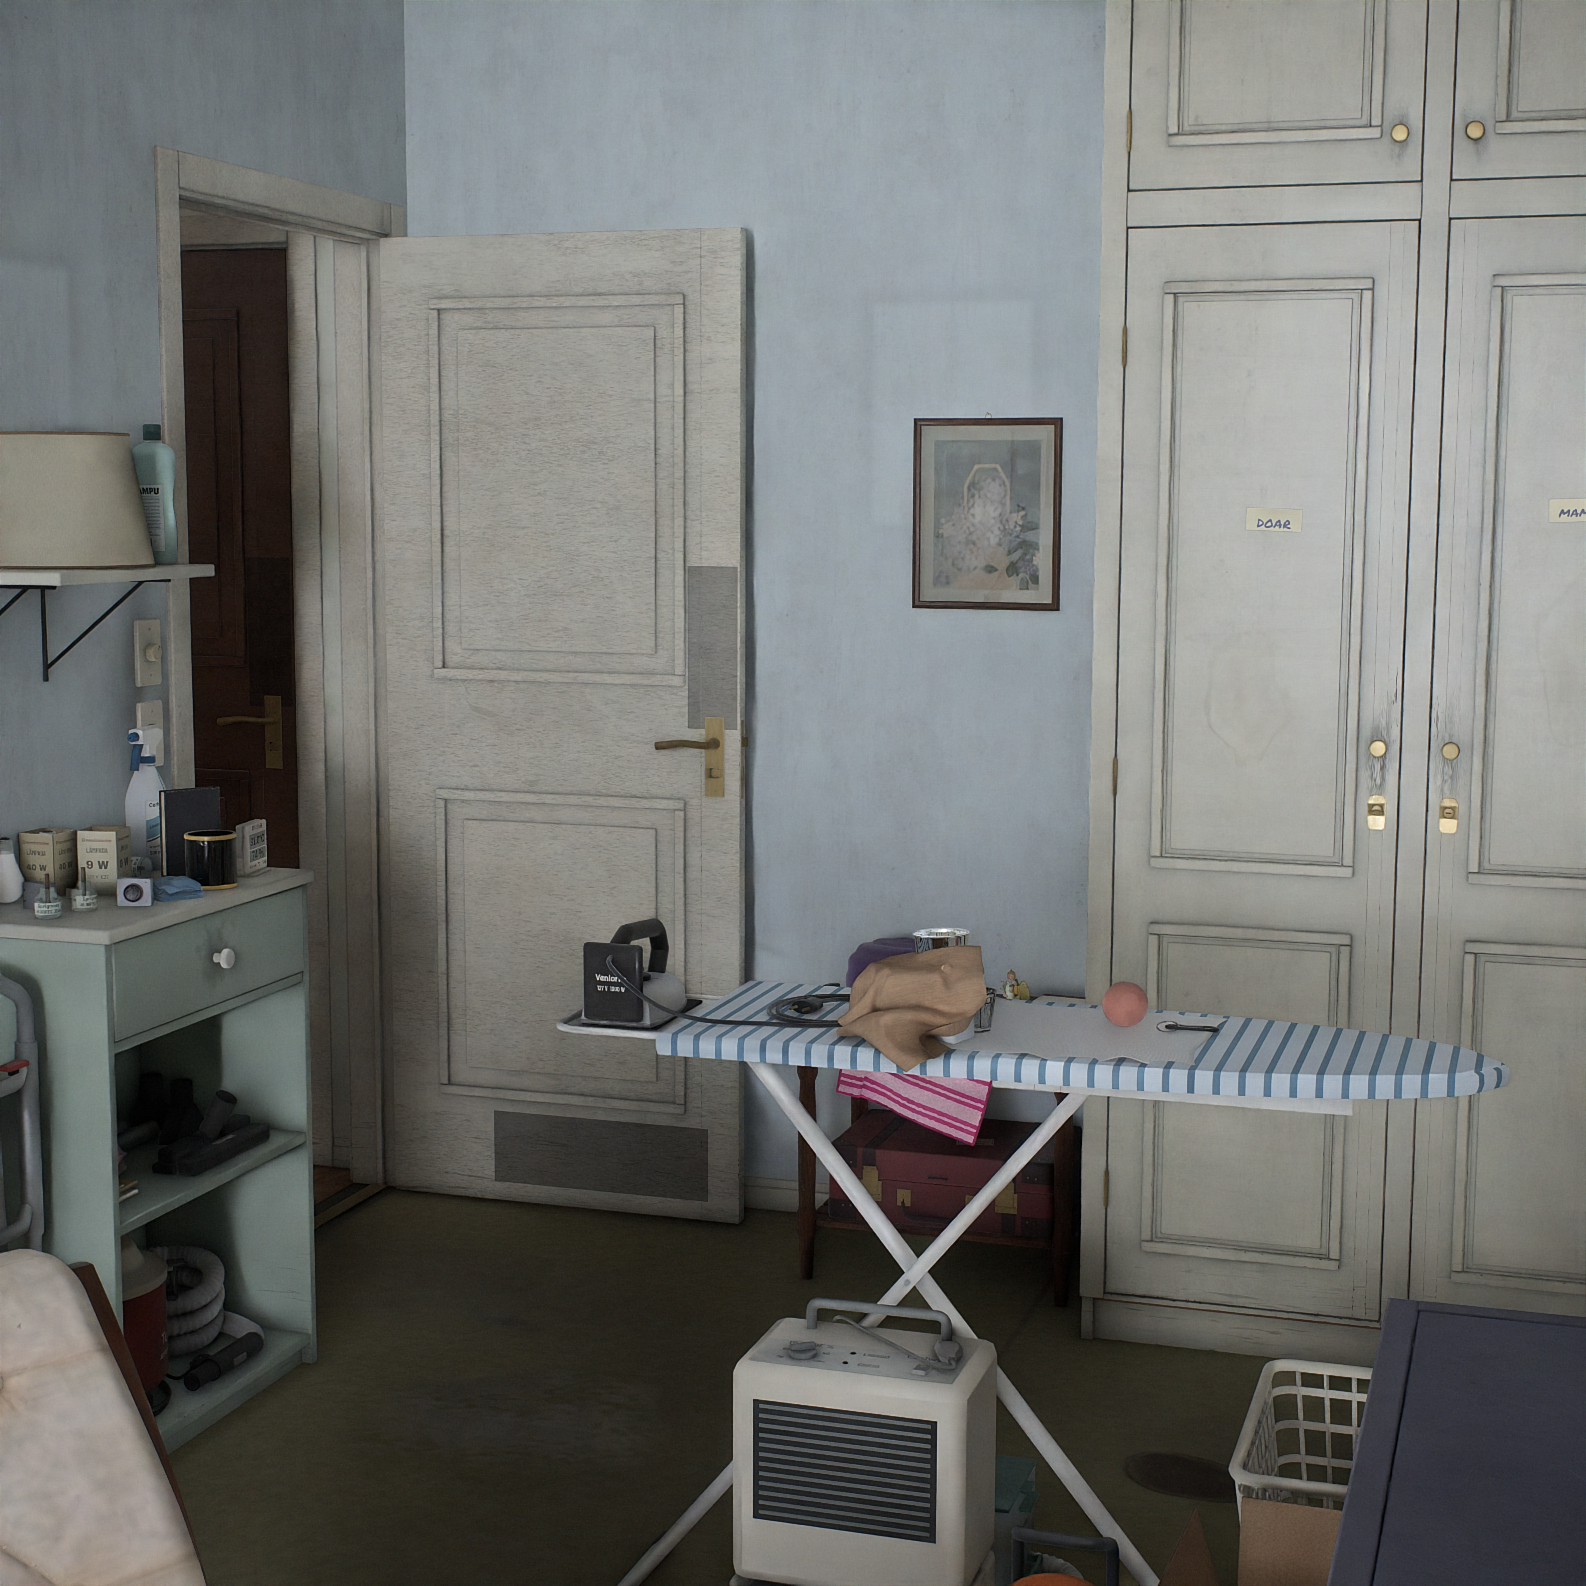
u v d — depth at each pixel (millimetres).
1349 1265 4314
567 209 5177
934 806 5090
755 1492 3015
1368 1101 4269
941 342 4966
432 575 5211
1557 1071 4161
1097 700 4329
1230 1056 2995
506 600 5158
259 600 5516
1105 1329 4503
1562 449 4037
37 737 4086
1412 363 4096
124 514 3794
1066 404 4903
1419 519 4123
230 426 5485
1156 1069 2930
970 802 5065
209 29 4501
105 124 4197
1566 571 4058
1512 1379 1420
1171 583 4264
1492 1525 1219
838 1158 3241
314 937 5565
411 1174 5404
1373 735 4190
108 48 4196
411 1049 5366
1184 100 4157
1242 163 4141
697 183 5083
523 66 5168
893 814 5119
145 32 4302
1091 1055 2994
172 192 4385
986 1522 3072
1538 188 4002
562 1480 3852
